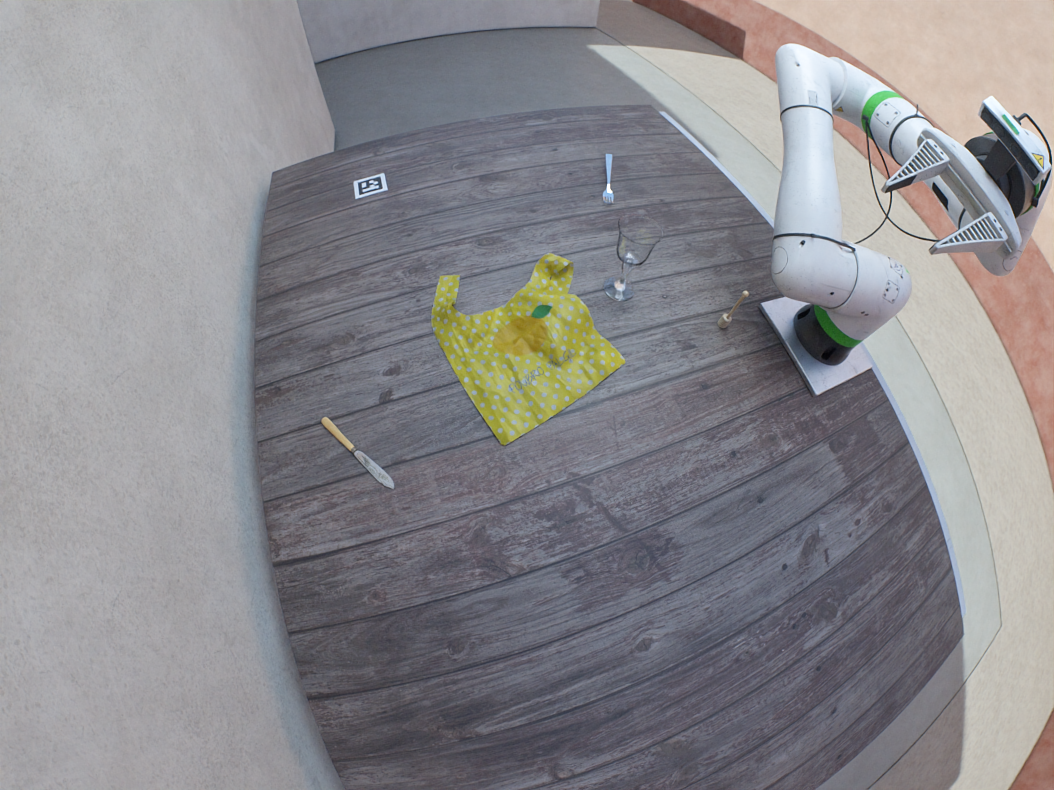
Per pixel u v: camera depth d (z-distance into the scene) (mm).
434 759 418
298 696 513
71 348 275
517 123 1033
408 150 964
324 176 919
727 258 820
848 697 431
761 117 2701
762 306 751
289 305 732
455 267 776
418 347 695
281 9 1105
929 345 1706
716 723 440
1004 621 929
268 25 969
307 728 483
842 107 469
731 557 554
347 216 844
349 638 491
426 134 1001
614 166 948
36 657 106
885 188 217
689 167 973
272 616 558
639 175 936
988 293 1854
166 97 441
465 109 2422
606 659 492
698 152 1016
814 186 482
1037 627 798
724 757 411
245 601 503
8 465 155
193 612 376
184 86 497
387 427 632
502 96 2526
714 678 473
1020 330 1573
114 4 173
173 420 468
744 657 485
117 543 290
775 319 736
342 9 2618
